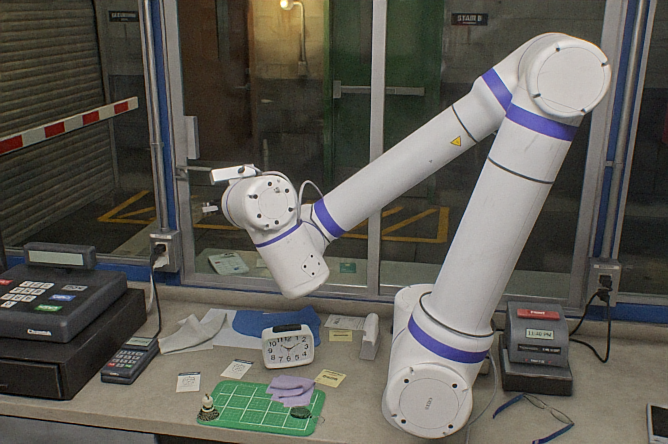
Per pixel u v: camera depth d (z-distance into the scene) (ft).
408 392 3.956
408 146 4.125
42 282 5.871
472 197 3.779
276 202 3.868
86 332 5.437
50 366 4.989
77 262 5.930
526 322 5.307
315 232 4.231
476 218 3.706
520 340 5.228
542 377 5.152
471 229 3.732
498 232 3.650
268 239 3.924
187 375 5.455
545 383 5.163
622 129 5.425
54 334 5.214
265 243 3.942
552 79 3.306
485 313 3.857
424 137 4.083
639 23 5.154
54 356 5.075
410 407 3.987
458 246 3.812
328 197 4.345
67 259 5.939
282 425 4.807
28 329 5.245
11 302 5.472
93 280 5.920
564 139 3.479
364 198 4.226
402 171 4.135
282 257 3.948
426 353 3.910
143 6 5.821
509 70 3.864
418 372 3.903
